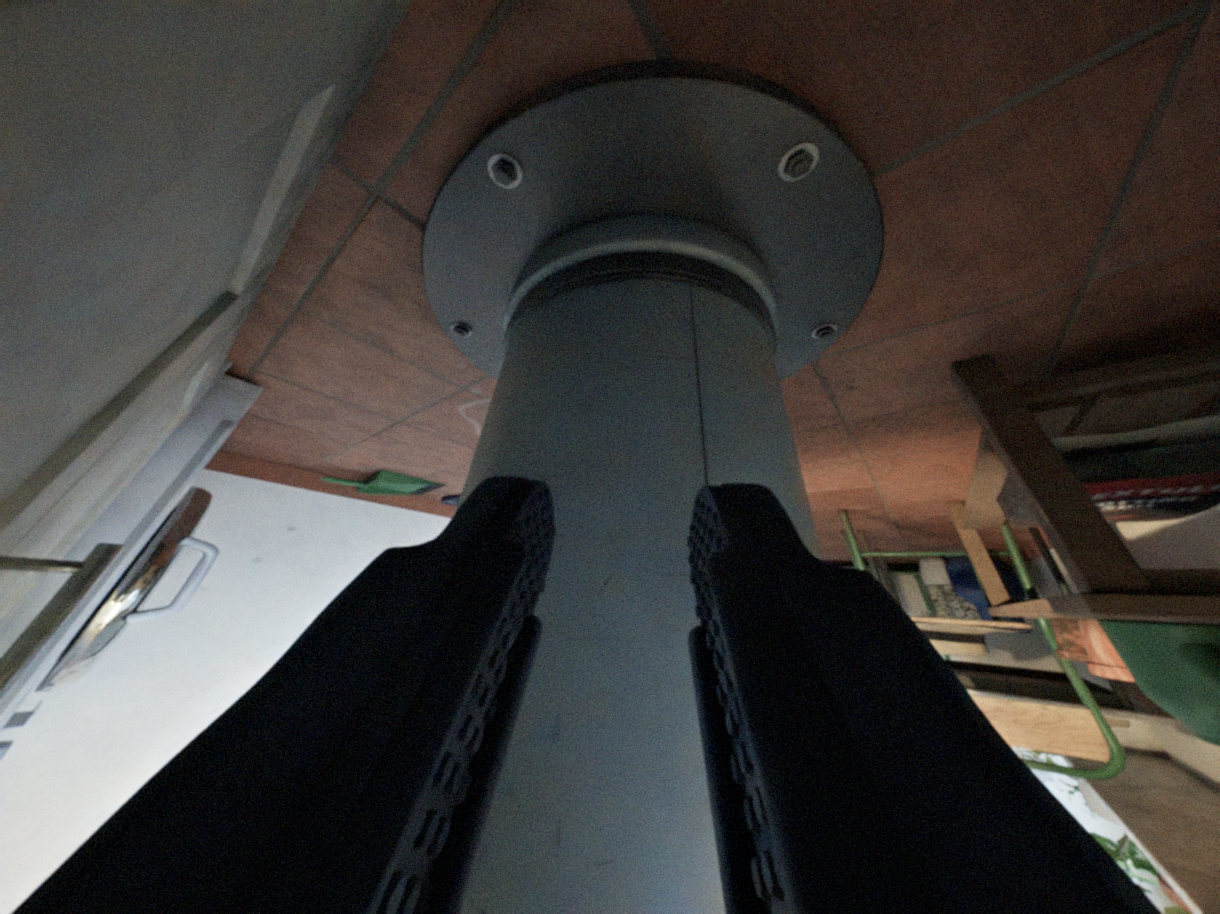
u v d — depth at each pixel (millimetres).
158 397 304
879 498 1169
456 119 285
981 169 297
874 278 355
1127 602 332
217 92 101
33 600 441
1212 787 980
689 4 224
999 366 527
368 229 377
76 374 168
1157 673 460
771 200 292
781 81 254
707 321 262
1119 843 1103
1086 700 873
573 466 196
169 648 901
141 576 553
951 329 464
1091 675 1593
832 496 1176
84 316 141
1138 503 538
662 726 131
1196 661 422
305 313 503
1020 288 401
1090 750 831
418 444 942
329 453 1045
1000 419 458
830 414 684
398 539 1378
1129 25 222
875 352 513
